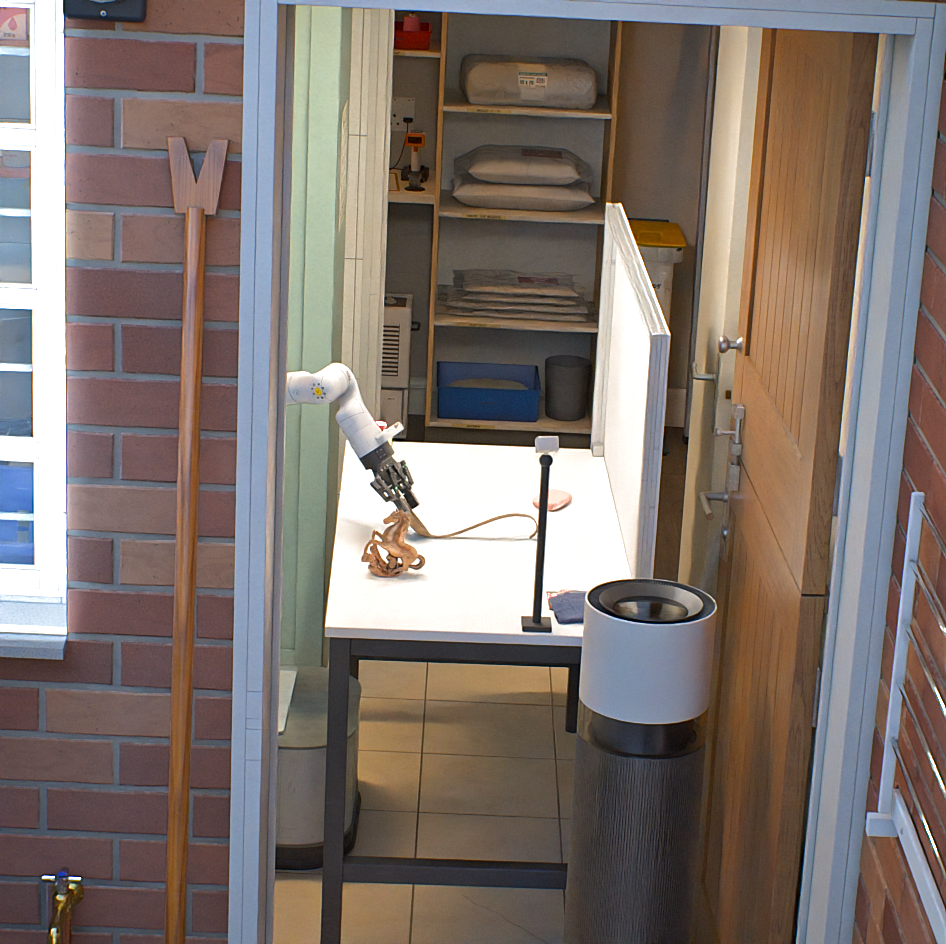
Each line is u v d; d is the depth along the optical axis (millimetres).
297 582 6144
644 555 4739
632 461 5197
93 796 3795
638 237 8264
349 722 5422
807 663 3979
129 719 3756
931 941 3247
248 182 3495
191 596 3562
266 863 3998
